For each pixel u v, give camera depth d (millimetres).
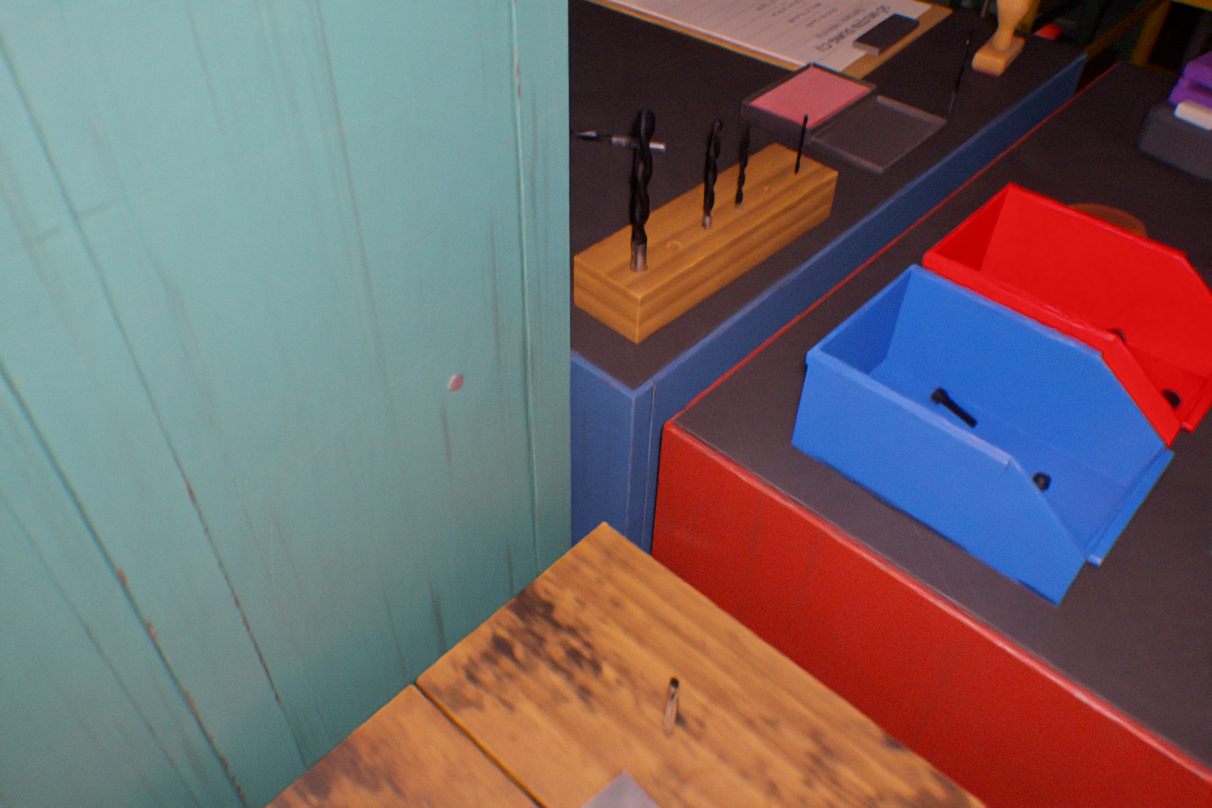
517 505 563
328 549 452
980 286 574
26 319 283
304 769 519
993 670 498
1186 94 791
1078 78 990
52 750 383
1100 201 774
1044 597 500
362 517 459
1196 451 579
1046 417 566
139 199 297
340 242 366
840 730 501
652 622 545
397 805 468
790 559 571
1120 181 797
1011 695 499
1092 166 813
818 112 842
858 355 581
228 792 485
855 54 944
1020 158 820
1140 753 458
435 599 546
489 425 501
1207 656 479
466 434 490
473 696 510
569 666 524
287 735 491
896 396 500
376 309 398
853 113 857
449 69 364
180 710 427
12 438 303
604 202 760
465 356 458
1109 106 890
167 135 294
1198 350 613
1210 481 562
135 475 340
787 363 628
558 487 581
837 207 761
